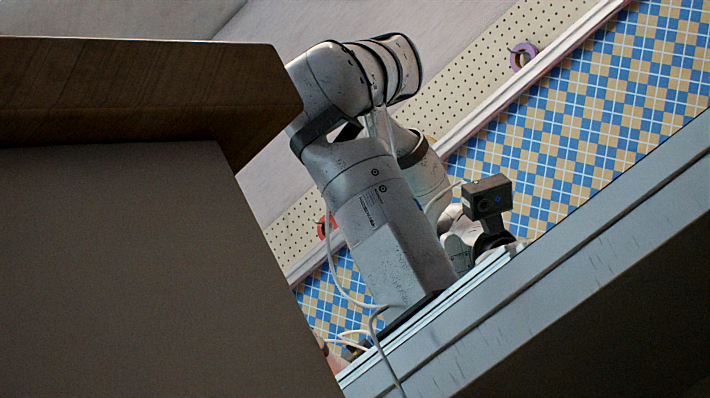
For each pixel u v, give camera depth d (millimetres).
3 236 555
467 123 3197
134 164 620
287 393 603
